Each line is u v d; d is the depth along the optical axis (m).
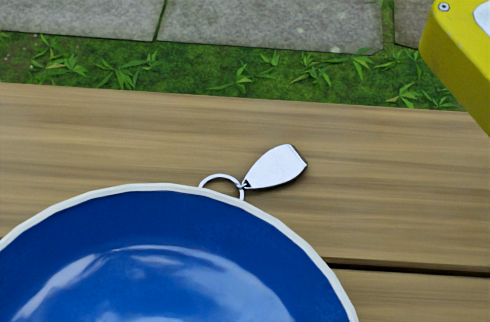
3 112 0.717
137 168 0.700
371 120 0.731
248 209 0.608
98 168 0.698
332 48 1.692
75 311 0.630
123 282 0.639
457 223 0.691
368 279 0.667
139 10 1.706
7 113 0.717
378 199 0.698
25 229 0.594
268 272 0.626
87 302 0.633
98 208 0.615
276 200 0.693
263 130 0.721
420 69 1.679
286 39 1.695
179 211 0.624
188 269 0.642
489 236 0.688
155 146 0.710
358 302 0.658
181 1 1.723
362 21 1.722
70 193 0.687
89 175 0.695
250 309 0.633
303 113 0.731
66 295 0.629
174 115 0.724
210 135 0.717
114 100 0.727
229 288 0.638
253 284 0.633
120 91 0.732
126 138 0.712
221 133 0.718
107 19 1.693
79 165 0.699
